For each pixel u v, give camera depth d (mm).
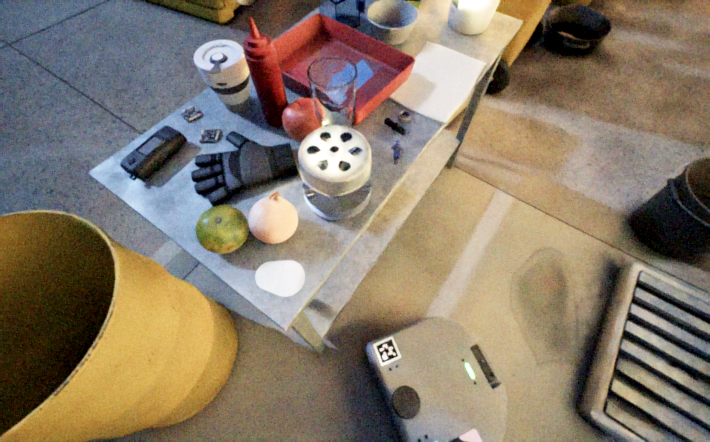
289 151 605
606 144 1457
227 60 590
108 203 1290
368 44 746
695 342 980
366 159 471
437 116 673
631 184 1348
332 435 912
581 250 1199
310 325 653
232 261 516
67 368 835
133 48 1786
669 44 1811
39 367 766
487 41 812
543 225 1250
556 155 1425
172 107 1563
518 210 1283
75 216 579
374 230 1041
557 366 1004
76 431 550
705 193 1178
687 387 922
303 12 1978
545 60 1755
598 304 1100
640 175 1371
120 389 564
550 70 1713
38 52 1750
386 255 1185
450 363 860
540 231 1237
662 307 1029
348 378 984
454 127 1506
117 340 520
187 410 877
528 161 1407
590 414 895
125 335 536
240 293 491
